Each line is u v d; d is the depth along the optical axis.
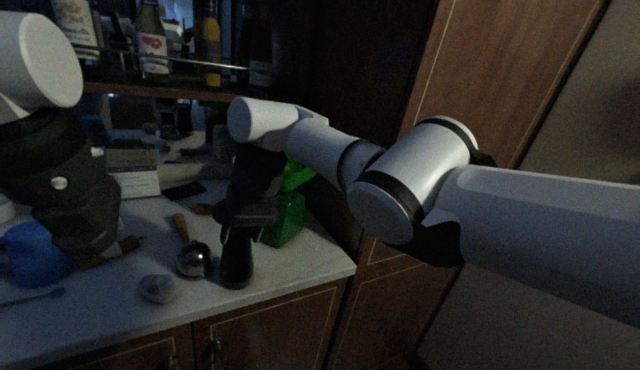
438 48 0.533
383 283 0.913
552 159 0.852
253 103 0.383
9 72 0.184
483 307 1.097
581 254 0.167
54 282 0.546
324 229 0.876
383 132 0.637
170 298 0.542
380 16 0.607
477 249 0.221
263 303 0.668
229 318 0.636
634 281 0.151
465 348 1.187
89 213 0.295
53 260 0.534
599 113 0.751
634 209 0.160
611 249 0.158
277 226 0.725
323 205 0.918
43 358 0.442
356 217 0.288
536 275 0.194
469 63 0.594
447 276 1.155
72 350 0.460
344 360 1.080
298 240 0.803
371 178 0.244
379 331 1.102
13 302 0.494
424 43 0.519
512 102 0.744
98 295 0.541
